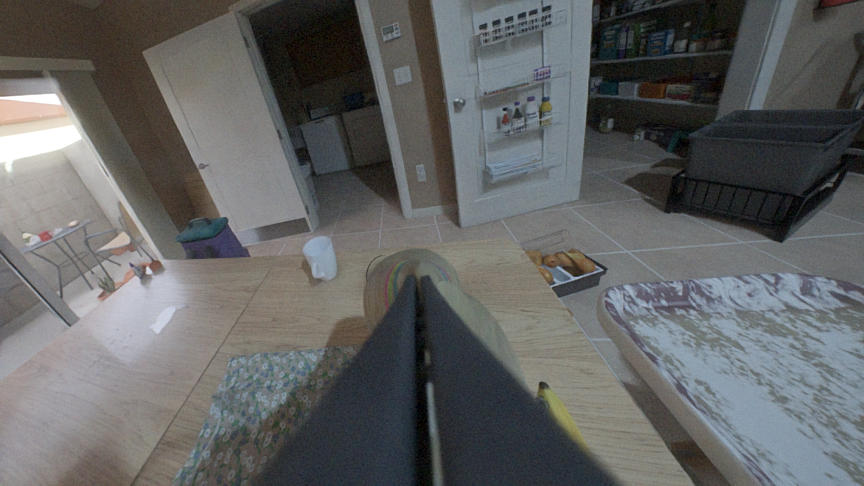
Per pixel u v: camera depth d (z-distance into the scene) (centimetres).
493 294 42.9
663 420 61.0
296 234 229.9
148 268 95.0
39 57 160.6
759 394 20.8
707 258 95.8
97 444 36.7
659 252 105.7
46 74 157.5
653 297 31.2
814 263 80.5
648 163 169.2
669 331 27.7
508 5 118.6
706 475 51.0
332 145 367.0
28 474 34.7
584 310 94.6
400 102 168.9
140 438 36.1
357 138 351.6
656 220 122.2
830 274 76.0
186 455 32.5
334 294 55.1
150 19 189.1
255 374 40.8
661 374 23.6
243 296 63.2
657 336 27.8
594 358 29.4
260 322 53.1
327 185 342.1
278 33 364.6
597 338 84.3
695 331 26.7
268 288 63.6
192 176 244.8
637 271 101.4
